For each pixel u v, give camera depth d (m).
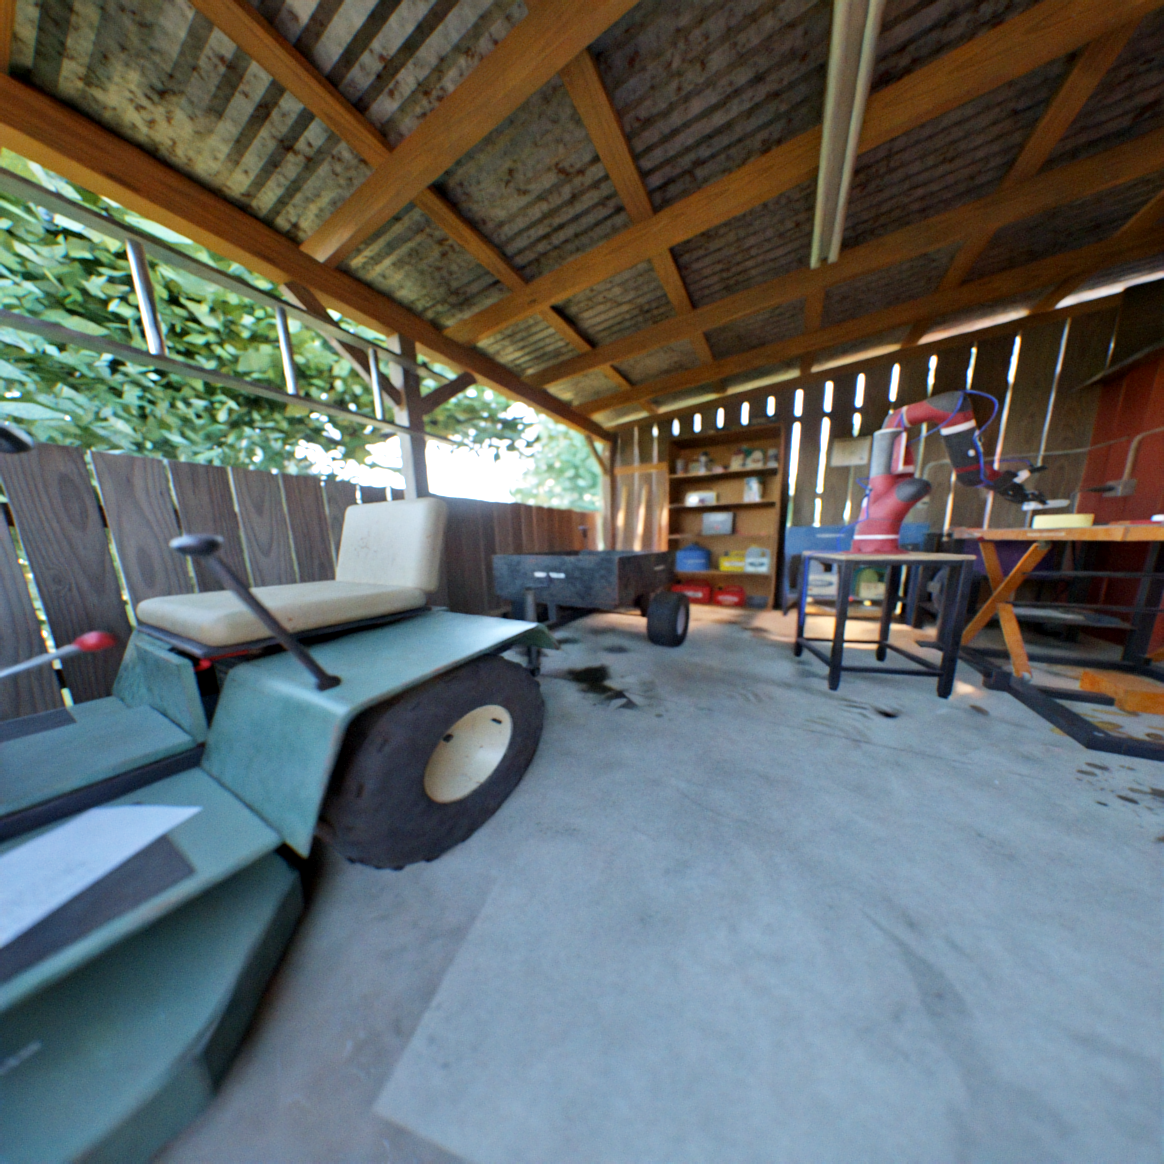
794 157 1.105
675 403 3.170
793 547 2.486
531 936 0.525
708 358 2.369
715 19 0.861
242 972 0.401
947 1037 0.413
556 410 2.619
